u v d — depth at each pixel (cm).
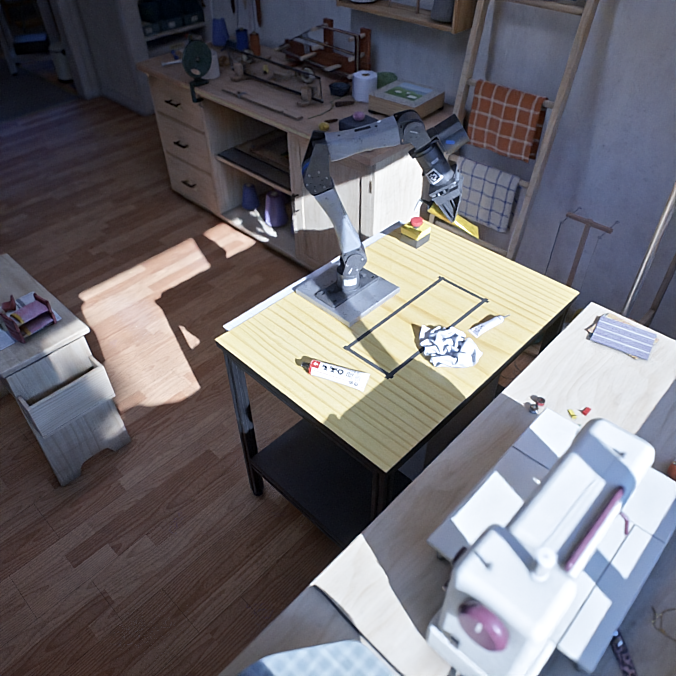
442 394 140.5
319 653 88.6
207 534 193.5
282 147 302.0
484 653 82.7
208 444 220.4
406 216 256.1
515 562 77.5
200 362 252.4
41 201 355.0
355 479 181.7
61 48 485.3
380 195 234.2
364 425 133.9
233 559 187.0
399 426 133.5
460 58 241.2
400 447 129.2
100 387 188.3
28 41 508.9
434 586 104.5
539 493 85.2
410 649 96.8
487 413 133.5
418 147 137.9
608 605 94.0
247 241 320.5
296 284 173.2
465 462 123.8
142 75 431.4
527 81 226.3
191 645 168.1
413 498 117.6
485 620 73.0
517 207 258.2
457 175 145.1
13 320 171.9
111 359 254.3
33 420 175.3
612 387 138.9
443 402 138.7
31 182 372.8
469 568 77.1
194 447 219.4
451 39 239.8
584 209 236.5
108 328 269.2
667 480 111.0
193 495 204.3
